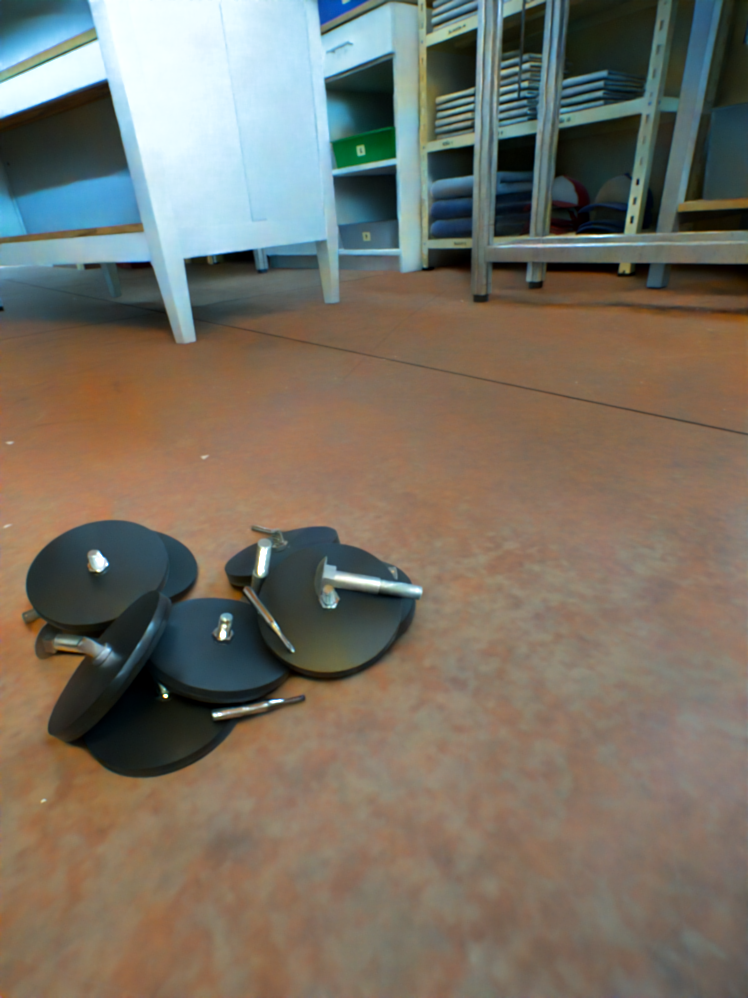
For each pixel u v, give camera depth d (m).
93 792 0.259
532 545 0.415
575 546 0.409
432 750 0.265
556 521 0.443
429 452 0.587
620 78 1.572
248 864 0.224
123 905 0.214
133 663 0.261
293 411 0.747
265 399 0.807
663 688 0.287
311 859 0.224
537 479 0.511
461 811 0.237
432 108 2.081
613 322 1.099
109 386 0.947
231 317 1.541
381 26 1.893
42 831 0.244
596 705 0.281
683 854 0.215
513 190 1.965
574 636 0.326
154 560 0.366
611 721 0.272
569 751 0.259
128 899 0.216
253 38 1.187
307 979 0.189
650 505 0.454
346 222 2.616
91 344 1.328
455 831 0.230
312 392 0.821
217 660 0.295
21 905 0.217
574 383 0.763
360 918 0.204
